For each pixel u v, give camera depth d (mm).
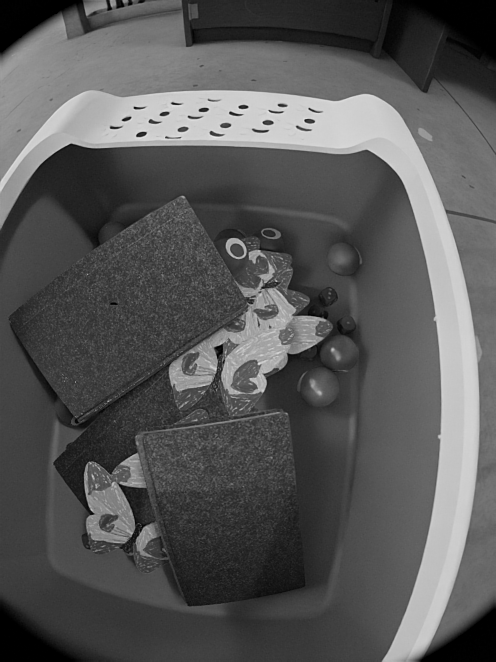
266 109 261
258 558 248
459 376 147
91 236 383
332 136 241
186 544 240
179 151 347
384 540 215
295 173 365
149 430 257
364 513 264
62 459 277
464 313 156
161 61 624
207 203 424
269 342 315
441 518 128
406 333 255
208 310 293
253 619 252
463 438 133
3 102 637
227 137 245
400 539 194
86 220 366
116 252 262
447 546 115
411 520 189
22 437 269
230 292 296
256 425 251
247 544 247
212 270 289
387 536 213
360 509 274
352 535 273
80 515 295
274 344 314
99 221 396
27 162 209
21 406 272
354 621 201
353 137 230
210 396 298
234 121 253
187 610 257
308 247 407
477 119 584
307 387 310
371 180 331
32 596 190
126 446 283
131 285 270
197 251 282
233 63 604
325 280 391
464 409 138
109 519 244
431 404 204
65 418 300
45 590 213
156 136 246
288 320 322
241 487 248
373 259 337
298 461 322
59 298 253
